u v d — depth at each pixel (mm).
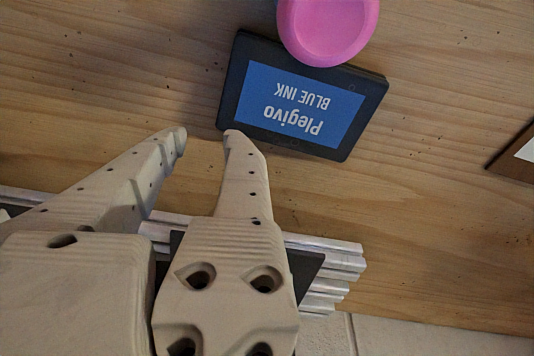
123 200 81
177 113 236
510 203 281
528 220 295
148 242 53
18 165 277
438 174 263
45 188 294
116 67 214
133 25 196
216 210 75
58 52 209
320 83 198
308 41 120
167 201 299
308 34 118
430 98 219
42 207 72
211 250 50
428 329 441
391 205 289
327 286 332
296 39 119
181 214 309
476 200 281
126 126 245
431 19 186
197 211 306
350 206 293
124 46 204
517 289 372
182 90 223
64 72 218
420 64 204
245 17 190
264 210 76
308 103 207
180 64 211
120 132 249
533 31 188
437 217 297
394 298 398
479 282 366
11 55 212
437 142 242
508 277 357
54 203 74
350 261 305
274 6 185
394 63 204
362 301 406
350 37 118
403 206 290
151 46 204
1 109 240
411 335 429
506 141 239
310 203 292
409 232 313
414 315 425
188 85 220
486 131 234
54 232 53
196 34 198
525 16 183
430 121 231
